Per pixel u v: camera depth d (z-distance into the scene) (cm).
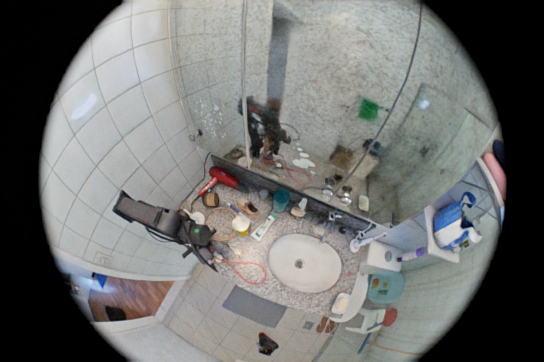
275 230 64.2
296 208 69.6
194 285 95.8
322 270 64.6
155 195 50.0
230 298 93.5
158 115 37.3
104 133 17.4
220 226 62.8
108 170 22.9
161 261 59.9
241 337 64.2
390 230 54.4
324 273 62.8
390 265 53.5
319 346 54.9
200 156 73.5
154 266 53.1
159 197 52.9
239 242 58.9
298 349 54.7
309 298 43.1
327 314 36.8
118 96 16.9
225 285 102.7
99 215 19.4
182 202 68.3
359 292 67.7
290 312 88.4
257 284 47.1
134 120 27.9
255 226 64.8
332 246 60.9
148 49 15.7
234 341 59.2
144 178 41.5
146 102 29.3
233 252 55.5
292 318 83.5
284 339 65.4
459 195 16.0
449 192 20.2
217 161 79.8
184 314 69.1
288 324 78.7
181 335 47.2
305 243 74.2
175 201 65.3
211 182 72.8
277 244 71.9
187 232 27.7
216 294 94.5
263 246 58.8
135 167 35.5
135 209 23.9
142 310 48.2
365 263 60.5
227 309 84.8
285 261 68.6
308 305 40.8
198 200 70.5
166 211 28.6
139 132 32.2
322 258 69.2
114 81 12.1
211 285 100.0
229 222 64.7
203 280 101.7
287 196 65.5
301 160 33.6
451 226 13.7
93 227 15.5
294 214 66.7
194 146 65.6
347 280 47.6
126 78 15.9
